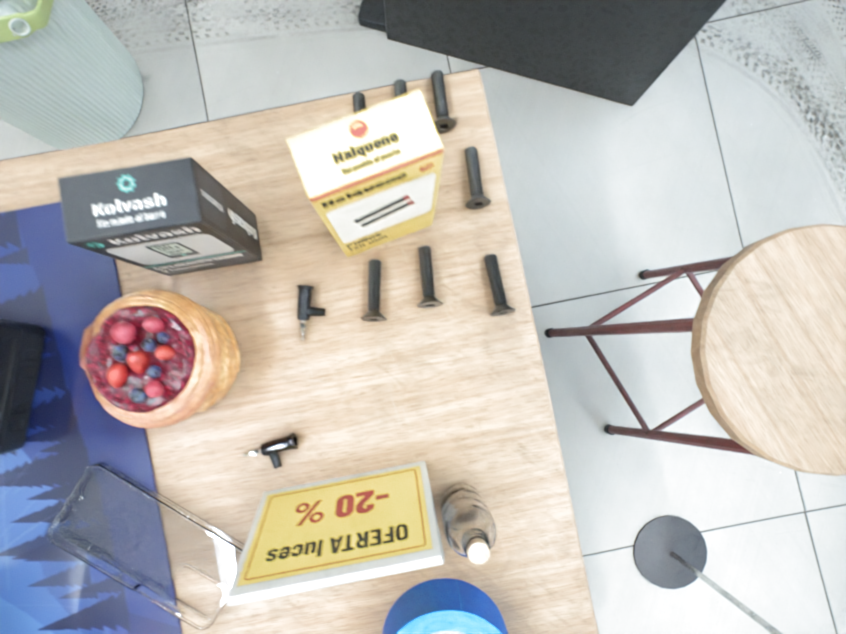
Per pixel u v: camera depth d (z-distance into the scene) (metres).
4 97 0.811
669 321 0.603
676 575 0.990
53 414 0.394
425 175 0.281
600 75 0.966
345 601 0.391
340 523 0.339
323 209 0.272
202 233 0.305
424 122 0.254
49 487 0.391
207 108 1.041
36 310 0.397
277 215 0.403
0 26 0.695
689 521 0.998
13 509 0.391
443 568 0.392
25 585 0.388
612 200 1.031
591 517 1.005
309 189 0.252
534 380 0.398
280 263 0.402
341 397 0.397
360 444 0.396
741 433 0.517
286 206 0.404
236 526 0.393
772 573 1.001
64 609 0.388
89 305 0.397
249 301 0.401
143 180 0.283
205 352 0.333
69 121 0.916
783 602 0.998
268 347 0.399
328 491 0.378
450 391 0.397
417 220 0.371
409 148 0.253
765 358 0.520
